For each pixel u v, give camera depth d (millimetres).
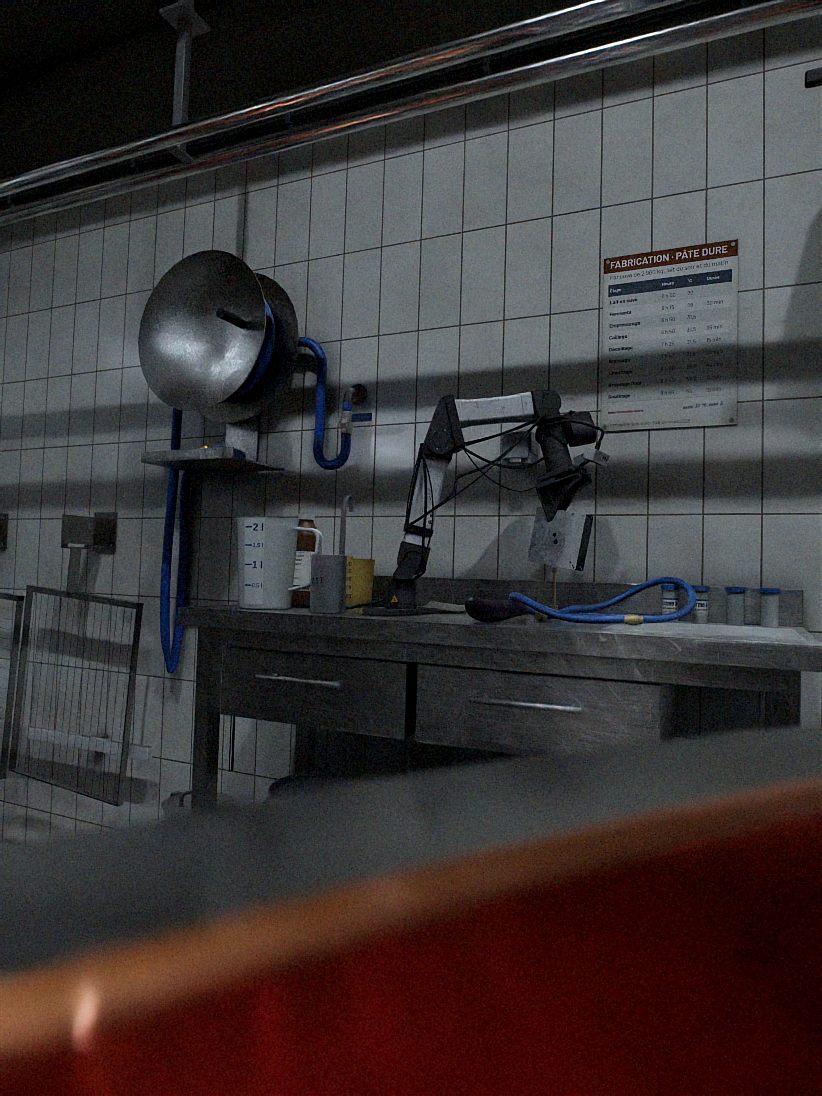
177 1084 120
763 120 1603
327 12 2114
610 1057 183
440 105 1567
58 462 2496
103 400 2419
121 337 2398
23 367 2597
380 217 2004
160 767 2239
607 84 1755
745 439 1589
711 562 1606
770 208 1589
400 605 1529
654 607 1622
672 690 1422
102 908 140
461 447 1535
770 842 220
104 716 2348
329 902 147
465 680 1344
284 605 1584
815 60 1564
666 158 1688
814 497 1527
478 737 1328
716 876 207
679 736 1616
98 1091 112
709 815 211
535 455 1772
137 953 125
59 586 2464
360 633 1386
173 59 2364
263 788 2075
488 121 1882
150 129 2391
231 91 2253
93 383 2443
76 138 2541
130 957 124
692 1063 201
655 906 193
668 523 1648
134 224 2399
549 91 1816
